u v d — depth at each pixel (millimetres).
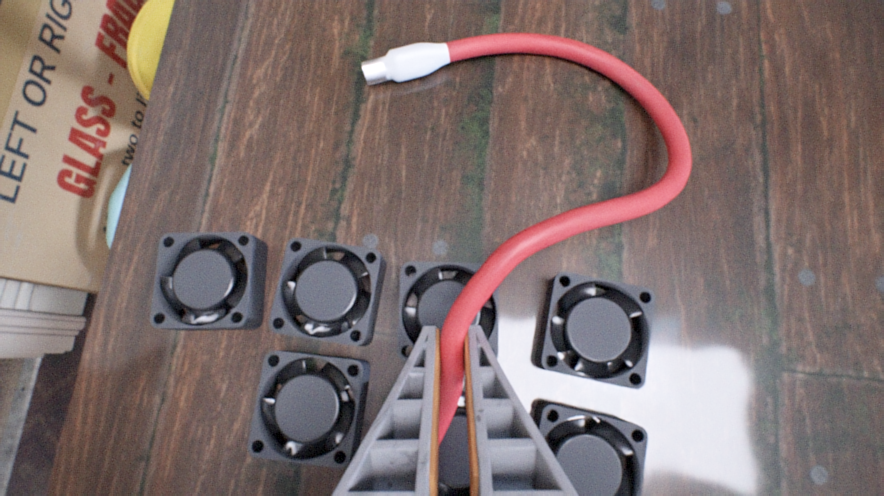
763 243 172
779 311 167
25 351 857
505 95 188
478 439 97
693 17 193
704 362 164
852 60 187
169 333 172
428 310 157
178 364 170
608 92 187
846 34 189
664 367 164
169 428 165
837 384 161
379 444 97
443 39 195
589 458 146
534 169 181
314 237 178
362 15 198
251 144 187
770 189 176
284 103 191
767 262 171
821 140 180
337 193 182
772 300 168
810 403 160
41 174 717
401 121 187
